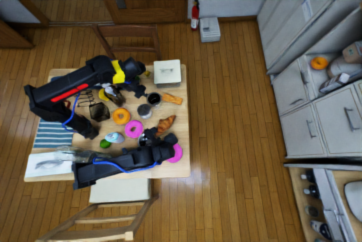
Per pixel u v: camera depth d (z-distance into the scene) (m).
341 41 1.127
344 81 1.012
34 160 0.833
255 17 1.924
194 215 1.404
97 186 1.070
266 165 1.496
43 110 0.500
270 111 1.637
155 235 1.373
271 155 1.519
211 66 1.804
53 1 2.143
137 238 1.372
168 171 0.844
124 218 0.867
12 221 1.449
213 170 1.501
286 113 1.452
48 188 1.509
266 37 1.694
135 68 0.550
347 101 0.934
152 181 1.493
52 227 1.421
